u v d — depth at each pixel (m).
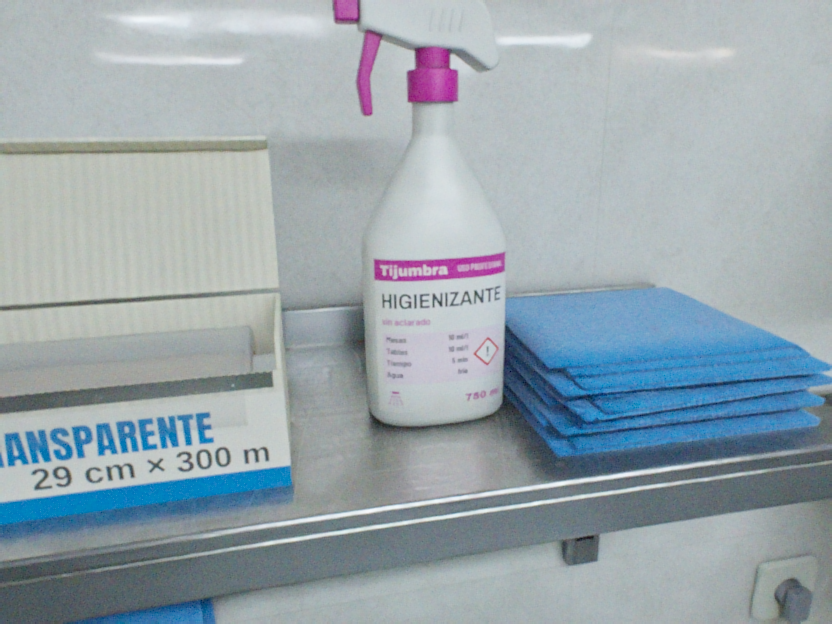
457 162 0.375
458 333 0.391
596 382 0.374
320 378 0.493
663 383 0.378
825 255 0.680
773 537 0.791
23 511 0.316
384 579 0.679
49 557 0.292
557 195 0.591
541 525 0.350
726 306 0.672
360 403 0.447
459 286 0.382
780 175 0.638
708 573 0.785
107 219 0.387
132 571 0.303
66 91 0.479
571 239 0.608
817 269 0.683
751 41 0.589
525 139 0.568
